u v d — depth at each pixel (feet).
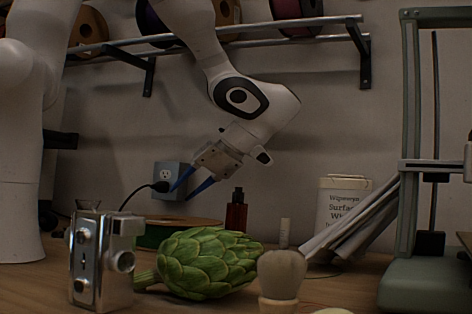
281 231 2.919
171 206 3.595
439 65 2.865
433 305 1.251
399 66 2.983
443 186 2.764
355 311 1.421
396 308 1.300
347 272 2.146
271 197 3.253
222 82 2.672
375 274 2.100
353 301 1.560
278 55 3.379
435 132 1.933
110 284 1.266
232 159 2.921
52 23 1.966
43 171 3.495
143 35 3.259
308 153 3.181
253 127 2.790
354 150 3.046
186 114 3.651
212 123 3.538
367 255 2.736
